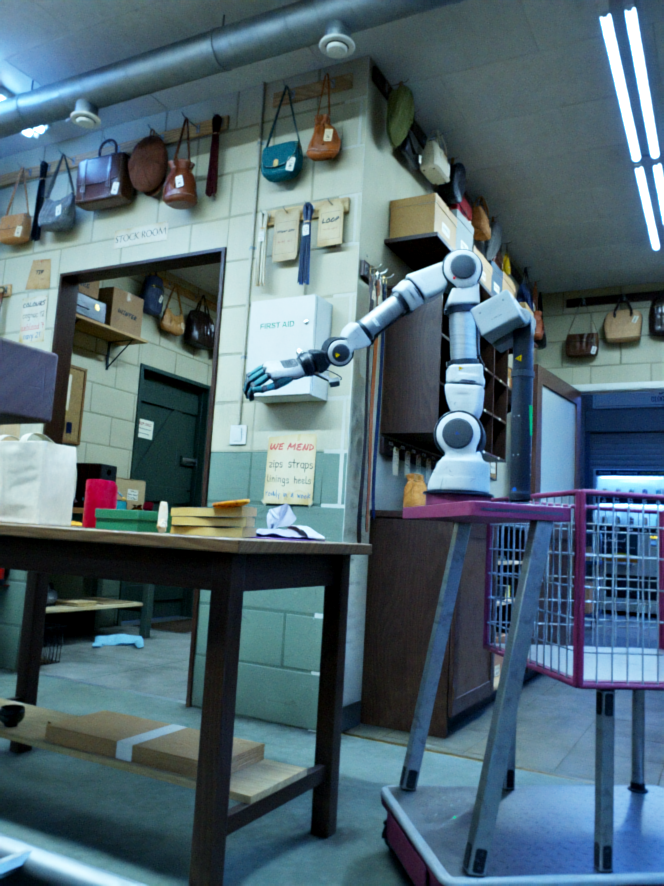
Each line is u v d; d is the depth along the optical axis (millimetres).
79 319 5029
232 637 1547
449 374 1853
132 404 5833
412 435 3340
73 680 3619
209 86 3580
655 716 3562
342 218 3168
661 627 2049
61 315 3984
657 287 5812
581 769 2636
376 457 3183
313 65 3373
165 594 6264
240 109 3582
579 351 5898
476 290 1864
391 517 3184
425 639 3038
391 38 3160
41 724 2096
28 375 443
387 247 3429
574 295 6106
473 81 3423
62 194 4104
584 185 4340
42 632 2535
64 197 3928
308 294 3245
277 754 2609
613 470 9504
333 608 1988
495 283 4212
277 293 3324
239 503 1703
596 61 3230
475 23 3038
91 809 2009
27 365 442
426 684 1892
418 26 3076
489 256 4638
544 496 1672
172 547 1574
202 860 1482
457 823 1657
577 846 1564
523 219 4841
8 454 1975
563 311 6132
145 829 1898
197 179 3648
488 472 1815
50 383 458
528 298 5231
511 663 1454
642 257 5347
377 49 3237
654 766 2721
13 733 1992
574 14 2953
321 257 3241
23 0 3052
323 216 3215
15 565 1872
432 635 1930
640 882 1430
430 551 3081
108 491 1889
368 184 3251
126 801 2082
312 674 2979
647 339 5792
